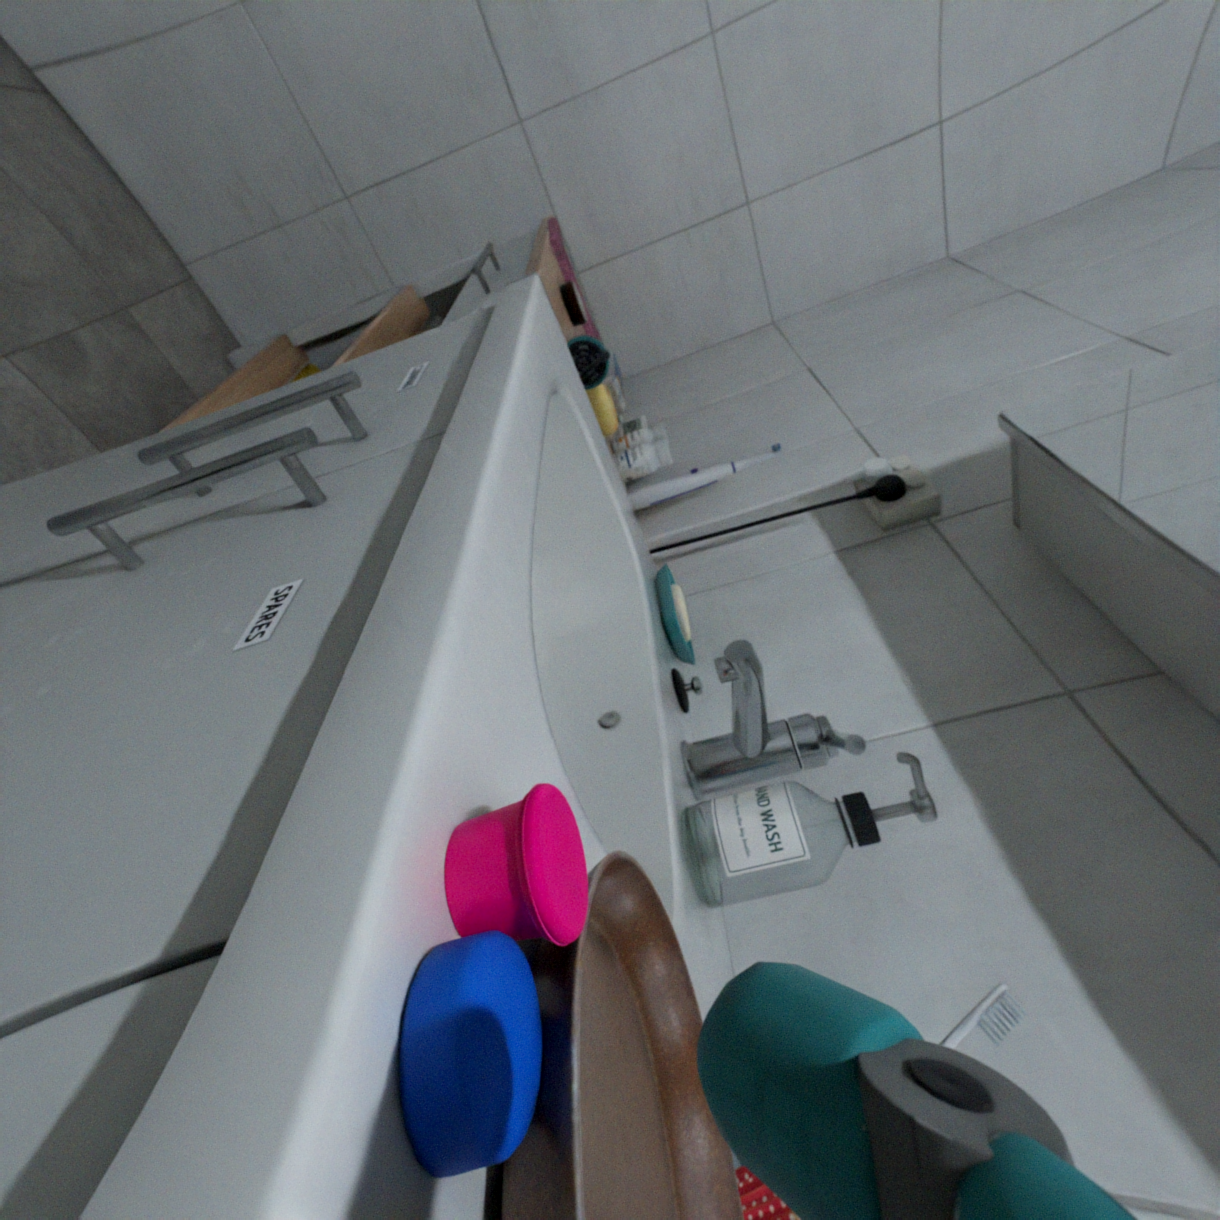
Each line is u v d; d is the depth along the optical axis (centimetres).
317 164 144.3
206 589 37.0
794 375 138.3
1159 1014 46.9
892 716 69.0
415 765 19.2
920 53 138.0
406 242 152.7
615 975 28.0
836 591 85.5
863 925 55.2
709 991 45.0
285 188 146.5
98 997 18.4
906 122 143.8
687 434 134.6
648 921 29.5
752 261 157.3
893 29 135.8
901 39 136.7
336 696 22.5
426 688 21.4
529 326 55.1
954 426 104.8
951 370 118.1
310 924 15.8
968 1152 7.7
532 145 143.4
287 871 17.3
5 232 118.3
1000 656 70.3
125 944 19.3
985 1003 42.0
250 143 142.2
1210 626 55.3
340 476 44.3
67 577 46.6
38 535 57.6
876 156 146.8
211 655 30.9
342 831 17.7
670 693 67.6
